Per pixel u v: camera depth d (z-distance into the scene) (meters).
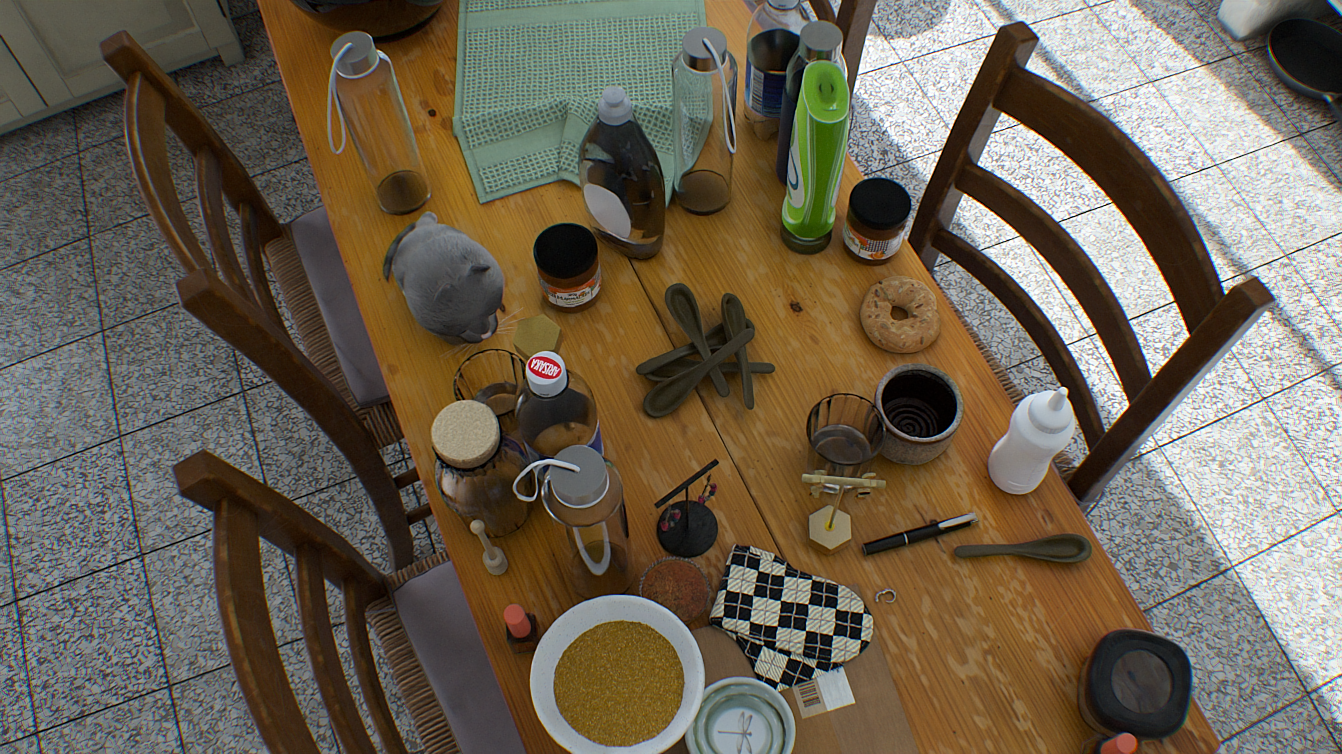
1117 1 2.494
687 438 1.128
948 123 2.317
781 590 1.041
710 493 1.037
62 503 1.942
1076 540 1.056
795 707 0.995
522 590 1.056
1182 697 0.944
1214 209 2.207
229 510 1.018
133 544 1.903
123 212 2.253
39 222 2.248
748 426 1.133
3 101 2.221
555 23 1.402
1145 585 1.837
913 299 1.174
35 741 1.734
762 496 1.097
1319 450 1.946
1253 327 2.072
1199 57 2.410
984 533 1.074
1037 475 1.055
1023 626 1.029
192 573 1.877
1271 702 1.733
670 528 1.079
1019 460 1.035
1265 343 2.055
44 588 1.864
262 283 1.457
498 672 1.019
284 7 1.436
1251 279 1.067
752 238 1.241
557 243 1.146
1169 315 2.088
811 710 0.994
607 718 0.966
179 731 1.748
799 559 1.066
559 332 1.032
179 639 1.821
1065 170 2.256
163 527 1.918
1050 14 2.472
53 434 2.008
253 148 2.323
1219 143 2.290
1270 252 2.155
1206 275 1.111
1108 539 1.878
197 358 2.081
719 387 1.133
